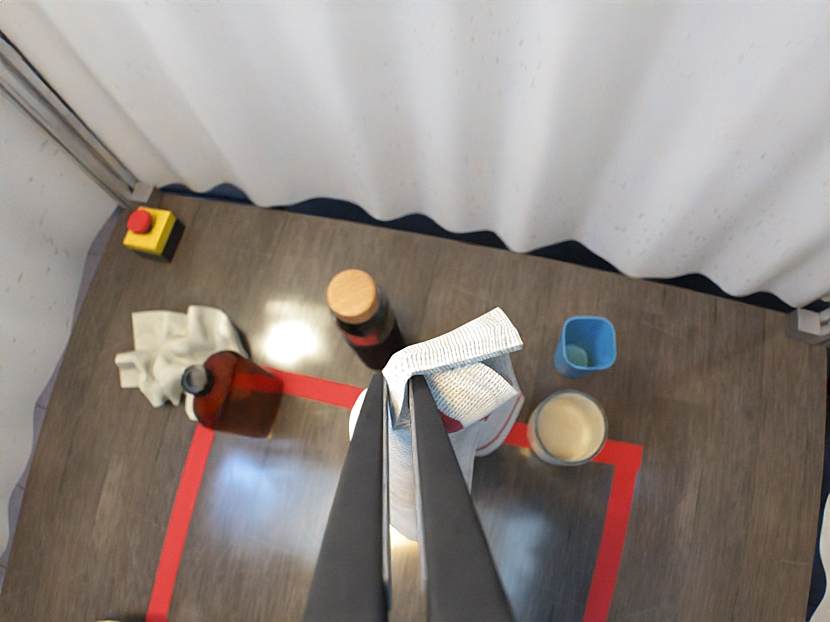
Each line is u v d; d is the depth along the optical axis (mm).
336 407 676
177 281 754
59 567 627
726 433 624
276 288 736
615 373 662
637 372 660
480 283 715
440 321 702
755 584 559
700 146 433
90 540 638
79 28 443
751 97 352
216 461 664
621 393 653
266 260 752
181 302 742
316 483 647
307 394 684
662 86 398
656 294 691
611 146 500
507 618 105
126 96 561
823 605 532
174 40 445
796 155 398
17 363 643
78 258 763
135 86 555
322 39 428
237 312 729
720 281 678
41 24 448
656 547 589
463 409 202
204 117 571
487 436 439
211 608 603
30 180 616
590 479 623
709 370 652
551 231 679
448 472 146
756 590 556
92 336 738
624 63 377
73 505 656
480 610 107
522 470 634
